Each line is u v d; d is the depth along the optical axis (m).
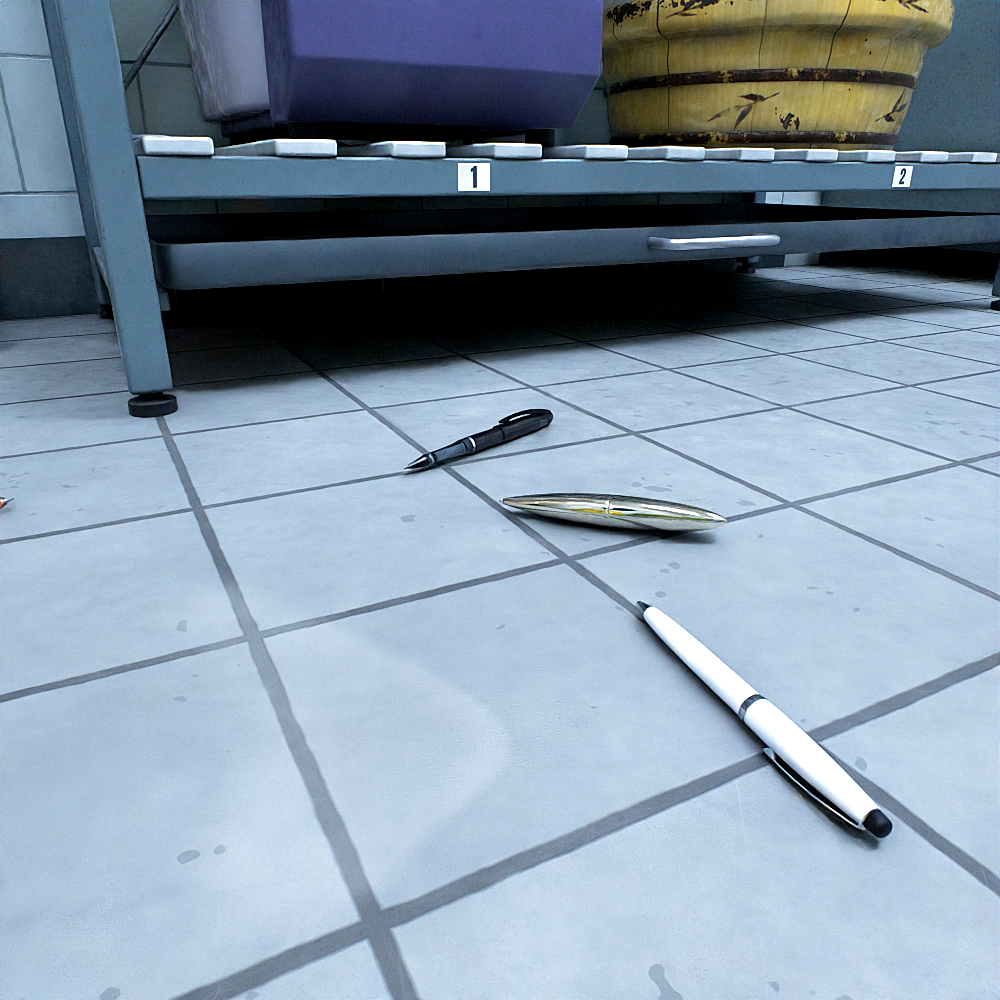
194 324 0.994
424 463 0.499
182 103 1.031
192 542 0.408
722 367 0.776
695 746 0.263
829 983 0.186
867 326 0.985
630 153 0.800
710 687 0.287
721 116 0.945
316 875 0.215
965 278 1.437
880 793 0.243
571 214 1.283
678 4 0.899
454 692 0.290
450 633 0.327
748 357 0.819
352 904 0.206
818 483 0.486
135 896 0.208
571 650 0.316
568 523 0.430
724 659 0.310
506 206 1.288
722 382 0.721
